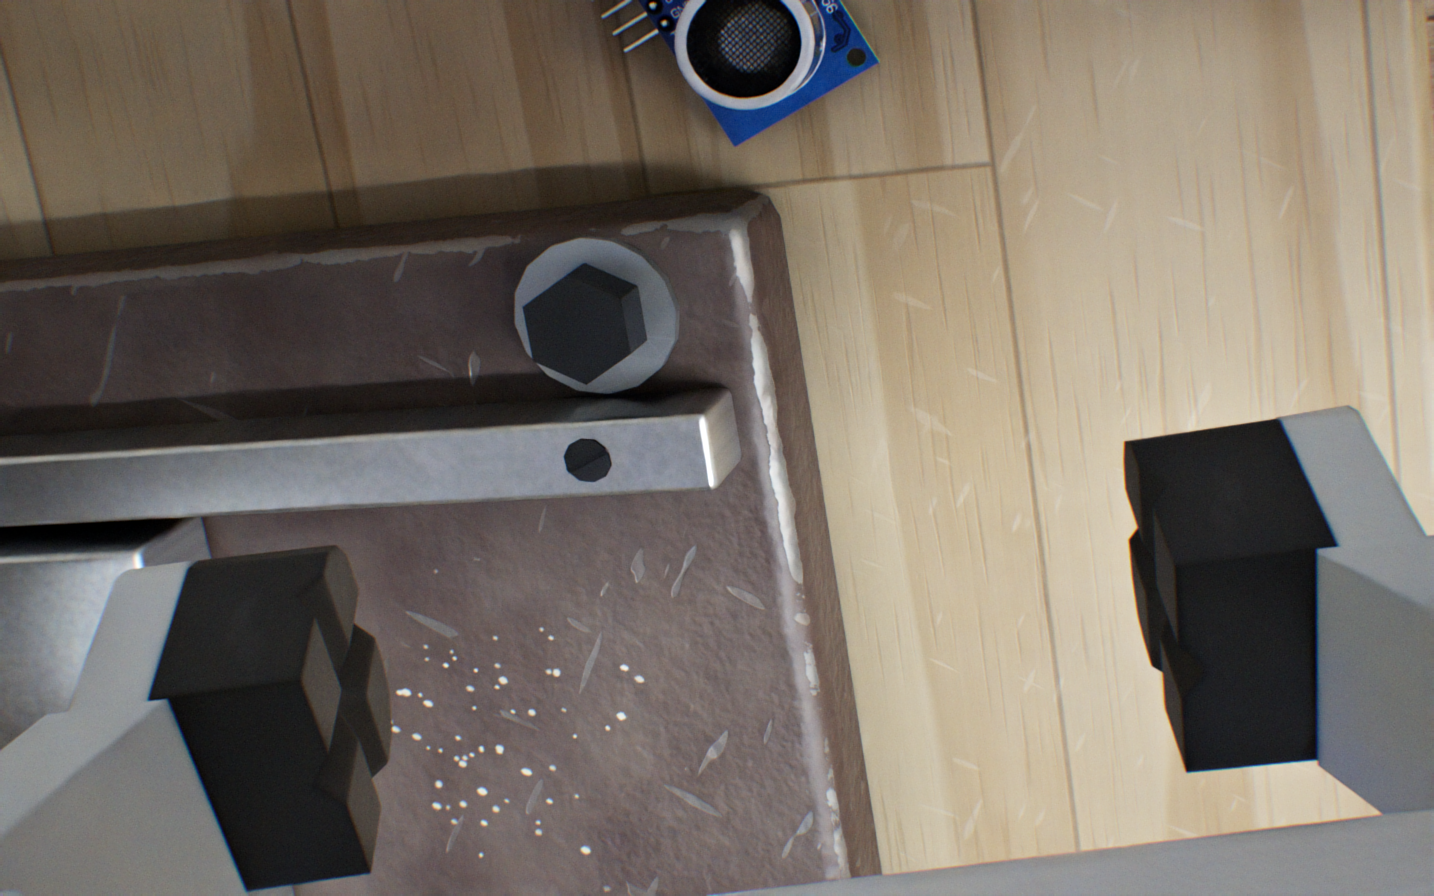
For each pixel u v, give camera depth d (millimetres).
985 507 273
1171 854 96
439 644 280
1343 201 248
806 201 266
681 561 267
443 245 263
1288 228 251
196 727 133
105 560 268
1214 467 135
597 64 267
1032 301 262
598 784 281
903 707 285
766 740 272
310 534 280
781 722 270
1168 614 133
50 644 275
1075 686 277
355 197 282
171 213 291
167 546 273
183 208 290
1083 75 252
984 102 256
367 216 283
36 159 294
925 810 289
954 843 290
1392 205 247
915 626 281
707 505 263
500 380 265
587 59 268
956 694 282
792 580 264
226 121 284
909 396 271
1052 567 273
